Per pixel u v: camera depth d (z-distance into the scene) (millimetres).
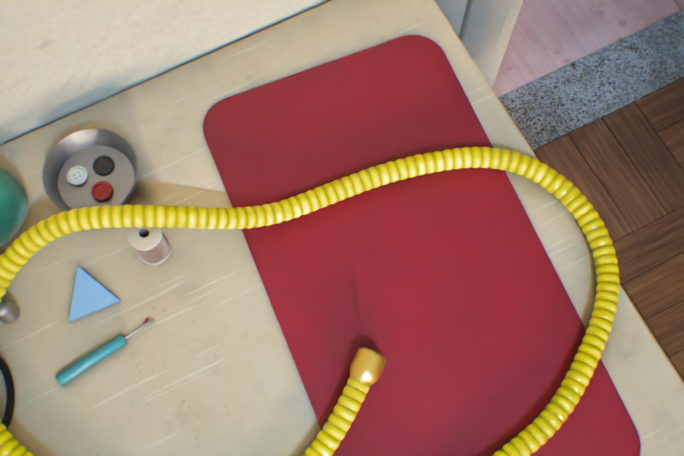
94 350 713
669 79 1642
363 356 690
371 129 779
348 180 744
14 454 662
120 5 695
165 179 767
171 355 718
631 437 694
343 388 706
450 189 760
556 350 716
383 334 720
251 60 805
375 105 786
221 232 752
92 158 770
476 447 691
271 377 713
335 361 713
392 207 755
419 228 749
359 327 722
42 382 711
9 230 724
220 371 714
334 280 735
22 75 714
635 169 1584
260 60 805
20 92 732
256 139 775
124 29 724
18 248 692
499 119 786
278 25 816
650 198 1567
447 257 741
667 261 1529
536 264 739
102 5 685
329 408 701
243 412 704
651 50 1662
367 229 749
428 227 749
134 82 799
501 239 746
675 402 706
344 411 680
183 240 750
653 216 1556
